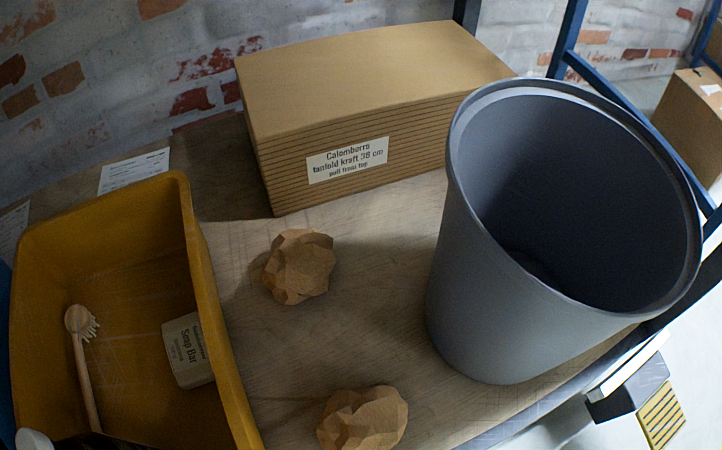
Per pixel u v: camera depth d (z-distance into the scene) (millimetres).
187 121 727
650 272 289
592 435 502
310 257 445
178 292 466
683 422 353
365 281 493
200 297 333
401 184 590
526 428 527
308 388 408
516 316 255
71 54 488
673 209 274
